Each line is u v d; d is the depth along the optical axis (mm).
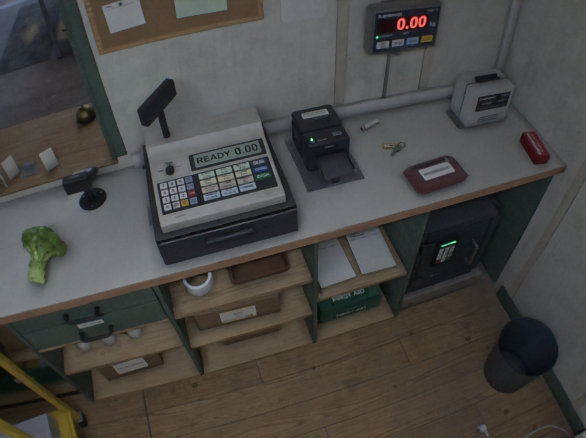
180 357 2042
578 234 1637
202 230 1418
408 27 1432
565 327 1820
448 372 2070
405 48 1493
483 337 2174
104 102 1396
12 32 4287
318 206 1497
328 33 1485
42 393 1569
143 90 1423
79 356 1708
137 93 1423
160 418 1944
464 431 1891
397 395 2011
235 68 1477
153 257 1380
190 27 1298
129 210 1496
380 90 1742
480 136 1705
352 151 1653
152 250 1396
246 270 1701
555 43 1490
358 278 1865
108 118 1445
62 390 1918
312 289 1740
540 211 1838
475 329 2203
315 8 1398
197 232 1410
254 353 2058
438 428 1907
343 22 1461
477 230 1987
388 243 1970
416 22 1425
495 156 1637
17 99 3481
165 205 1296
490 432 1880
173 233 1295
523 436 1855
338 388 2039
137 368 1963
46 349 1485
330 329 2129
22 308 1261
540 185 1758
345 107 1723
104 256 1382
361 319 2159
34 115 3324
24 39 4149
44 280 1302
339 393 2024
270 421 1946
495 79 1655
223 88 1520
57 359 1634
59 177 1541
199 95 1510
